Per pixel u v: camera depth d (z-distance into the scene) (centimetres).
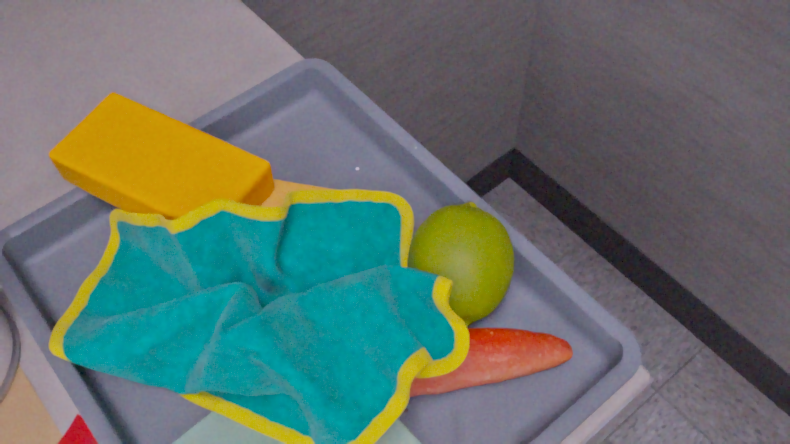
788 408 133.3
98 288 46.4
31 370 45.0
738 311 130.2
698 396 136.9
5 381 44.0
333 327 40.2
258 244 42.9
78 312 45.1
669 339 143.3
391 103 118.1
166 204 44.6
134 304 46.3
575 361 44.2
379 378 38.8
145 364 41.8
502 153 156.3
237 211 42.8
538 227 158.2
